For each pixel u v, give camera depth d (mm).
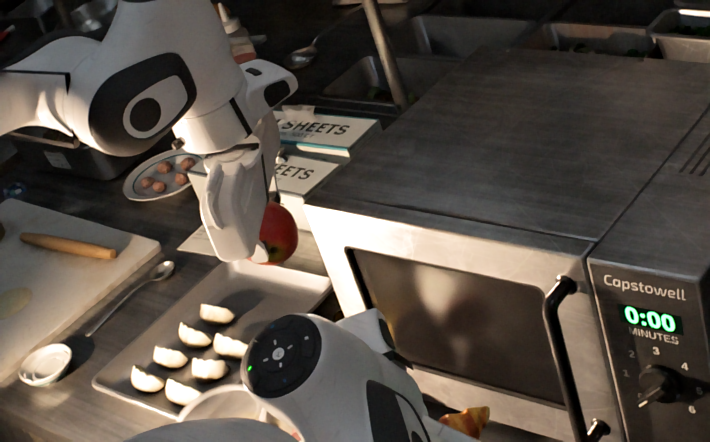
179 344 1803
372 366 926
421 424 920
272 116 1316
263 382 875
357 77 2449
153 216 2167
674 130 1312
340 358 882
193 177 2104
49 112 1131
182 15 1097
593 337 1230
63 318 1940
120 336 1870
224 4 3122
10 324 1973
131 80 1074
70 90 1093
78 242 2088
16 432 1869
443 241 1290
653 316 1154
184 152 2305
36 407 1775
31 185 2437
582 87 1453
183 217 2131
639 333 1182
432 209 1324
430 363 1459
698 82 1383
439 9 2638
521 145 1381
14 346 1912
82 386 1786
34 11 3365
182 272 1976
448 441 1017
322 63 2508
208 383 1701
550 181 1300
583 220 1222
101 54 1089
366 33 2573
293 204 1944
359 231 1375
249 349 900
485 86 1528
